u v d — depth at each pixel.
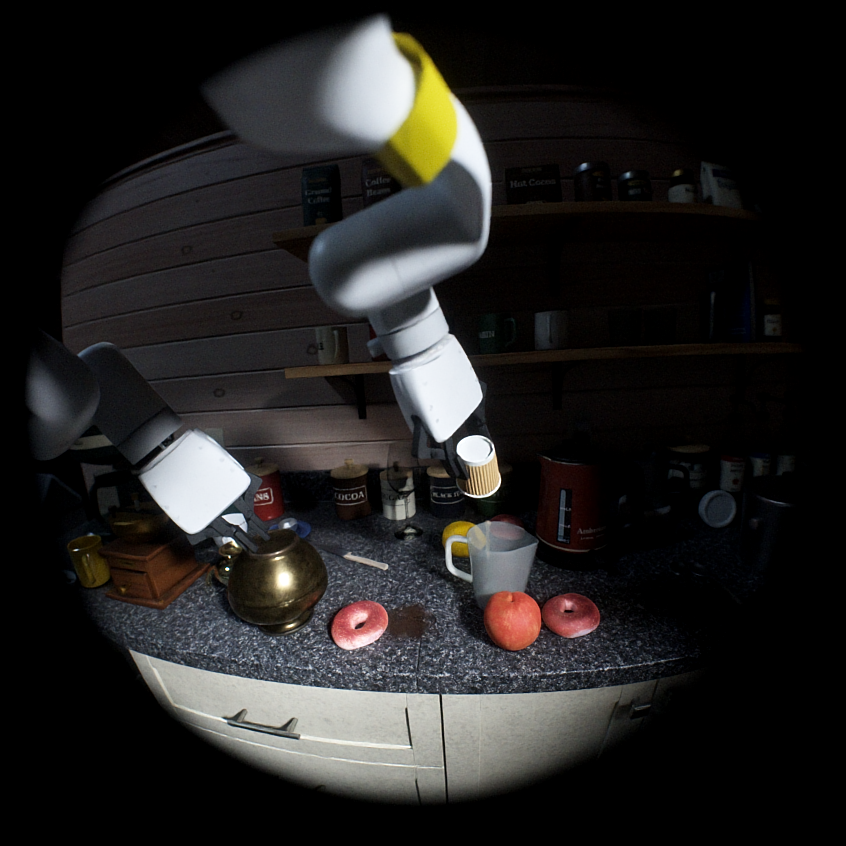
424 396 0.368
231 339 1.045
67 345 1.109
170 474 0.374
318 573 0.544
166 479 0.372
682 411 0.957
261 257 0.998
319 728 0.511
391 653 0.484
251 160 0.955
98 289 1.063
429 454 0.398
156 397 0.373
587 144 0.869
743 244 0.847
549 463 0.684
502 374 0.989
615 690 0.443
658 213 0.689
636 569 0.623
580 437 0.954
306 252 0.866
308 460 1.082
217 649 0.488
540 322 0.821
